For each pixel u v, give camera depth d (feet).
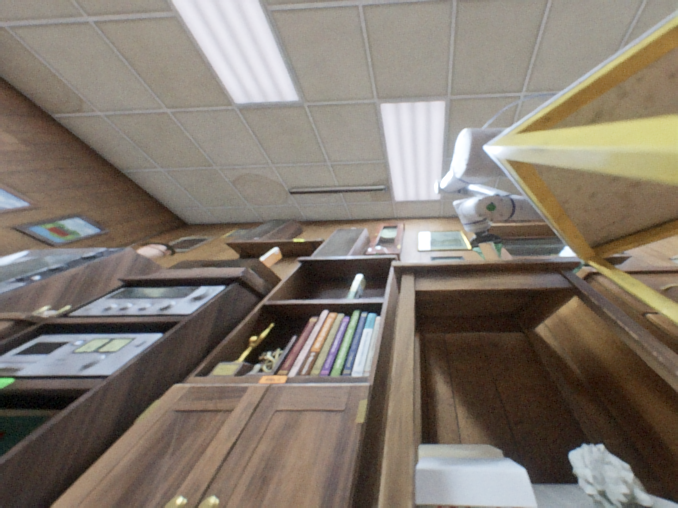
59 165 4.668
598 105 0.670
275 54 3.798
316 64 3.931
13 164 4.135
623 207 0.999
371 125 4.759
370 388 1.508
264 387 1.509
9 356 1.556
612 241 1.195
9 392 1.496
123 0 3.322
